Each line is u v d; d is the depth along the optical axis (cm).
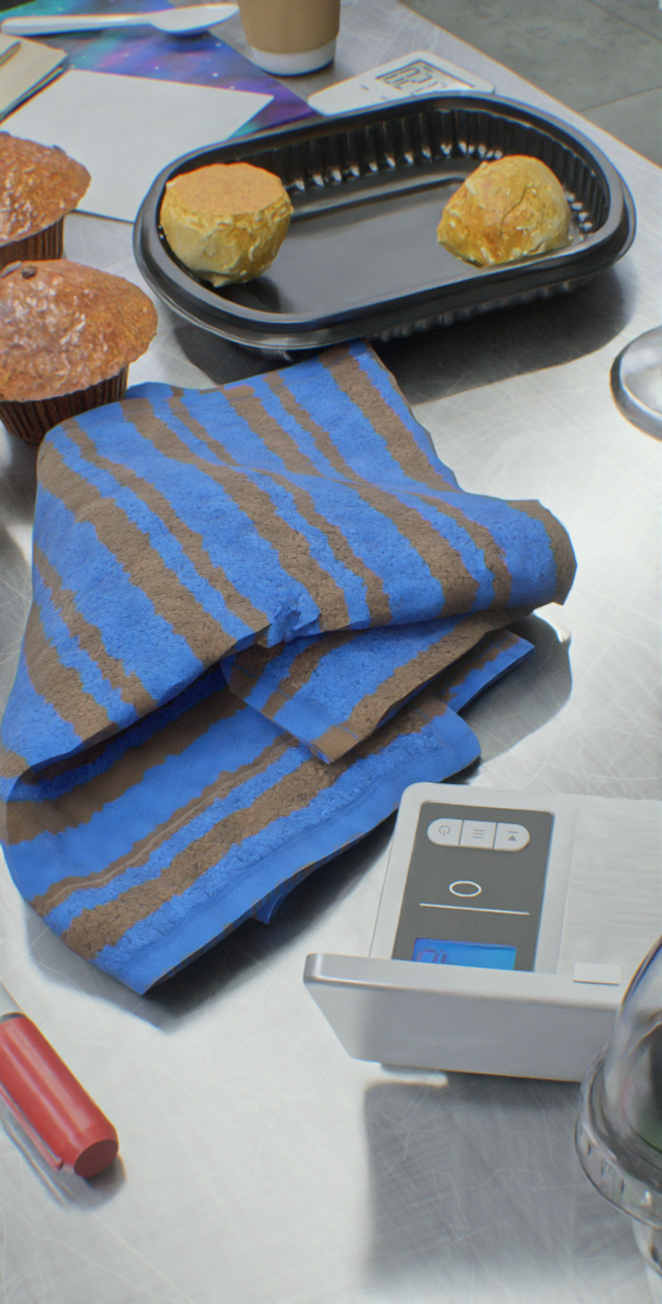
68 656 51.0
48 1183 44.1
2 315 62.5
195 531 53.4
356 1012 39.6
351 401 64.8
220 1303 41.4
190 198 69.0
